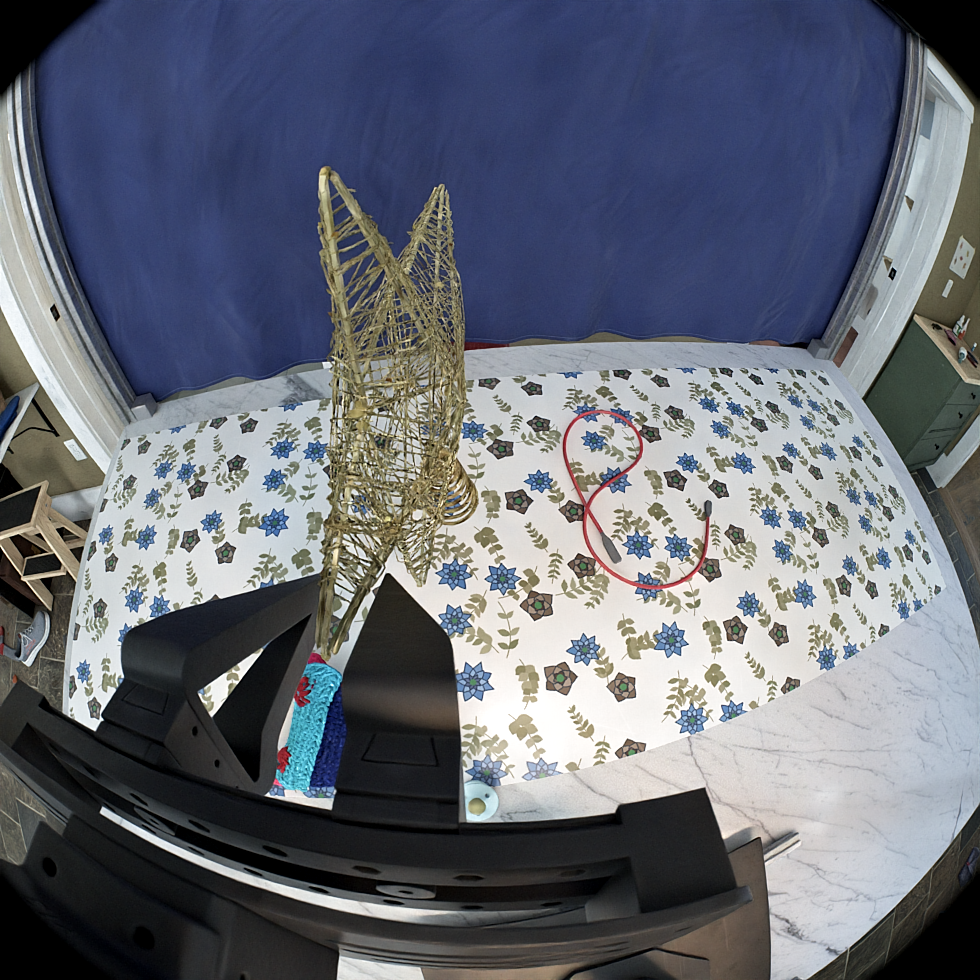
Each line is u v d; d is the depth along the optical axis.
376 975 0.227
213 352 0.670
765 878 0.266
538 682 0.449
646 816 0.050
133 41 0.159
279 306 0.637
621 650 0.470
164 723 0.057
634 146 0.498
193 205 0.443
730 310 0.763
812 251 0.653
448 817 0.052
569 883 0.057
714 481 0.610
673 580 0.520
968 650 0.401
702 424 0.678
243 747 0.088
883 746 0.352
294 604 0.114
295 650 0.113
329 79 0.353
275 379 0.723
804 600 0.496
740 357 0.804
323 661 0.448
